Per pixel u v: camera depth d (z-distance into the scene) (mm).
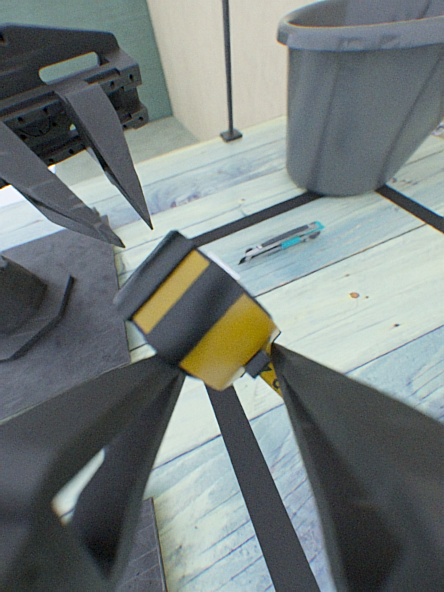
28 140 136
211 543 198
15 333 316
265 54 988
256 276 359
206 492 218
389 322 288
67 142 137
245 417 249
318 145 362
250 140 639
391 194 427
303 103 337
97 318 323
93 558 52
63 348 302
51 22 2023
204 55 1516
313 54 282
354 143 332
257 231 419
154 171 610
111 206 538
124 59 130
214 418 253
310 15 372
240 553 192
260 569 186
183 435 247
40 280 360
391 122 298
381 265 339
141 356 307
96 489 59
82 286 363
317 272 348
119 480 60
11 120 110
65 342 307
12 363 299
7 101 109
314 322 302
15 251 442
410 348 267
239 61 1182
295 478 215
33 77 118
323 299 320
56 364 290
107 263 387
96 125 106
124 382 59
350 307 307
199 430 248
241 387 267
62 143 136
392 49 237
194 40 1565
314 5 369
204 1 1263
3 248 497
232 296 69
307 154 390
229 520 205
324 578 179
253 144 623
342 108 302
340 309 308
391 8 376
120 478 60
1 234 531
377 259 347
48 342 311
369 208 414
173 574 191
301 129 369
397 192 428
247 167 557
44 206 122
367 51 246
